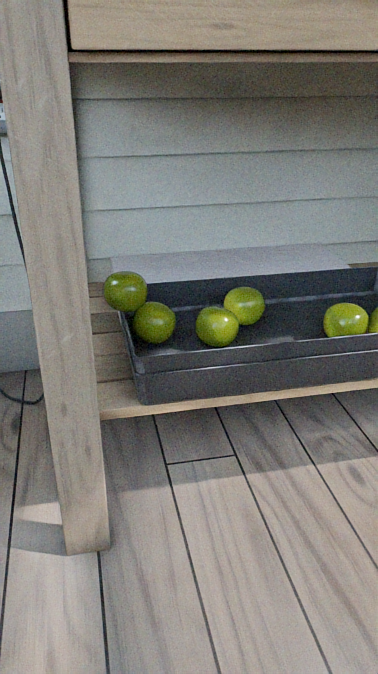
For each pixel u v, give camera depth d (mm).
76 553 885
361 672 724
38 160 610
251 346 818
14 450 1115
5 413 1227
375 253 1453
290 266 1196
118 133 1187
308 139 1275
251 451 1116
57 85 581
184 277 1137
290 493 1012
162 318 904
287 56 624
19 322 1330
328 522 951
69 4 544
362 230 1410
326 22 599
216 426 1188
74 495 831
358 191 1358
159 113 1189
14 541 912
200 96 1184
